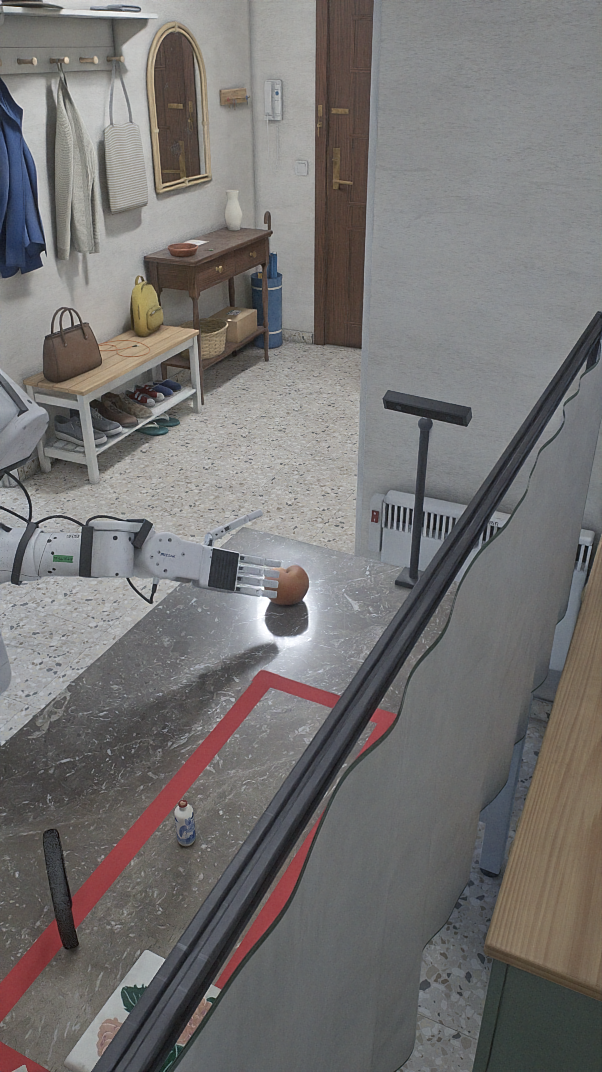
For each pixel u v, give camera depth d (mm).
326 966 576
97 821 1208
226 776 1282
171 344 4146
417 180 1939
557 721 1301
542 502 977
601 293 1883
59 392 3982
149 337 4249
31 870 1136
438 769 797
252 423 4441
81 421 3682
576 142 1766
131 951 1035
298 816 478
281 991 455
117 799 1243
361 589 1720
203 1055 388
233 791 1256
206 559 1533
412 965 826
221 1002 391
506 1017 1052
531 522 967
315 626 1611
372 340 2171
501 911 1017
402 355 2155
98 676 1485
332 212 5151
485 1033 1090
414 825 705
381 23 1820
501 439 2146
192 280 4311
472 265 1975
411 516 2328
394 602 1680
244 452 4126
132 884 1117
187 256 4324
